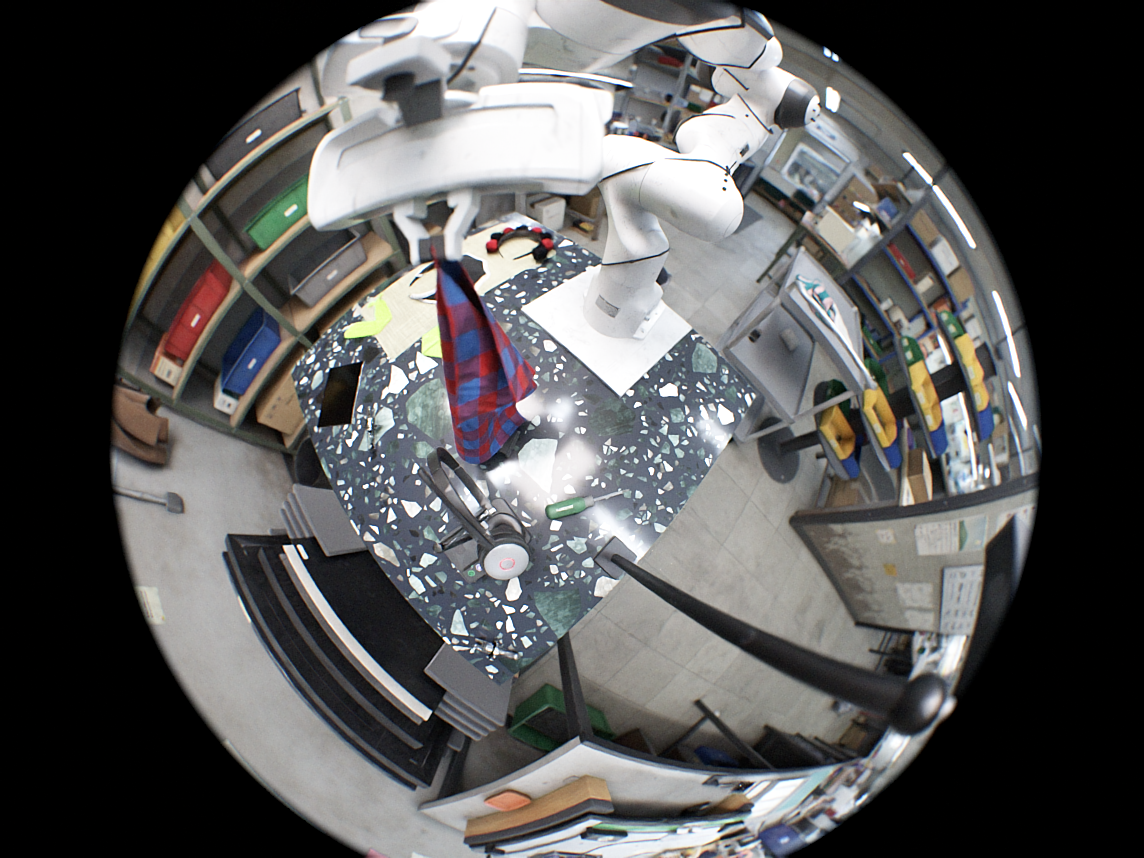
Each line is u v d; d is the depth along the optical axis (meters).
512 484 0.452
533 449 0.473
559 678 0.931
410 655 0.410
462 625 0.372
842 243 0.920
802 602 1.142
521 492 0.451
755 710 0.891
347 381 0.451
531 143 0.076
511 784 0.204
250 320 0.487
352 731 0.152
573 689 0.487
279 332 0.620
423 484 0.430
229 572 0.173
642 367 0.532
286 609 0.257
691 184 0.193
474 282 0.549
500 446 0.431
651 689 0.945
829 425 0.896
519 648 0.374
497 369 0.240
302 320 0.663
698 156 0.175
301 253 0.578
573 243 0.641
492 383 0.245
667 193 0.218
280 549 0.340
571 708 0.415
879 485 1.522
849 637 1.069
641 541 0.452
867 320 1.365
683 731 0.850
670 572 1.132
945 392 0.272
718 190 0.186
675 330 0.574
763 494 1.298
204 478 0.267
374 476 0.419
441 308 0.160
